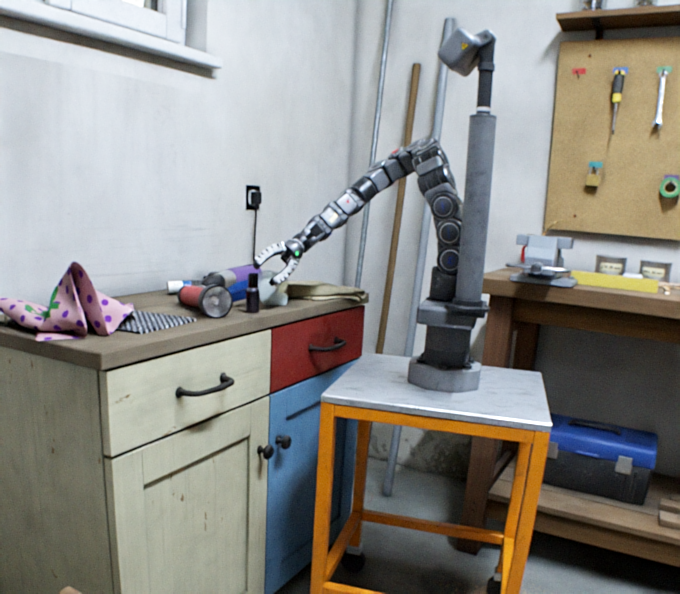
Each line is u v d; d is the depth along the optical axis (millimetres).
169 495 1163
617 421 2078
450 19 2054
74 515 1100
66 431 1056
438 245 1293
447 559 1882
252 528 1423
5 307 1105
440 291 1297
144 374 1039
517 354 2146
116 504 1034
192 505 1229
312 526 1708
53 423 1073
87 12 1342
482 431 1176
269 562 1521
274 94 1924
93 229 1431
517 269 2014
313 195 2234
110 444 1001
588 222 1963
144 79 1466
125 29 1336
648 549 1622
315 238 1374
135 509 1077
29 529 1202
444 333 1312
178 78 1562
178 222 1672
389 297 2272
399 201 2226
